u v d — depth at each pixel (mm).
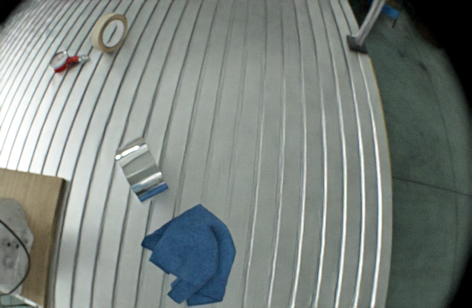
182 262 455
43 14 702
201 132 541
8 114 562
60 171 515
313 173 520
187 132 541
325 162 528
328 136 544
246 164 523
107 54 608
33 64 613
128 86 575
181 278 443
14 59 630
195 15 650
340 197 506
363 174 521
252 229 495
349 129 551
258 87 576
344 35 648
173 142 535
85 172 515
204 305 447
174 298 434
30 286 427
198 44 613
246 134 541
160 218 491
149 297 449
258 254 475
